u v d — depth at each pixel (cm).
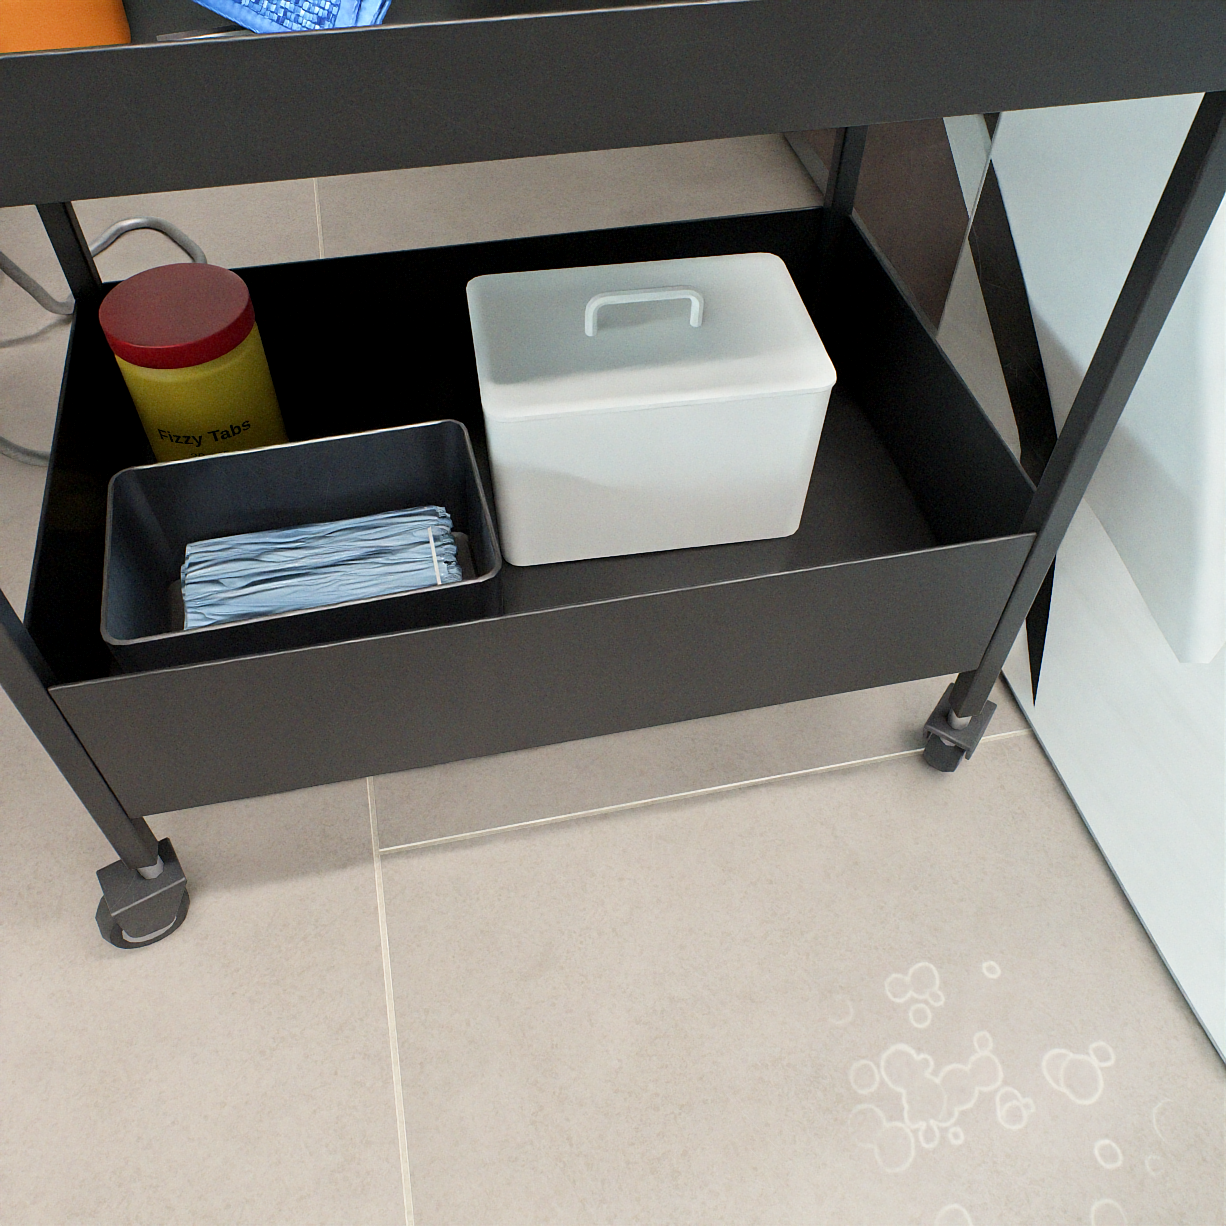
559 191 120.5
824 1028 61.9
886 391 72.0
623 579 65.6
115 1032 61.3
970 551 54.3
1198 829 62.4
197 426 62.8
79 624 56.9
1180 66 36.6
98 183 31.9
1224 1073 60.6
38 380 98.3
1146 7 34.8
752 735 74.6
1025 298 74.1
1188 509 61.7
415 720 55.0
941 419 65.1
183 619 62.6
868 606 56.0
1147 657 66.4
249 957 64.2
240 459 59.4
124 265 110.2
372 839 69.2
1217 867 61.2
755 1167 57.2
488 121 33.0
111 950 64.3
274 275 69.4
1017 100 36.3
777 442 61.4
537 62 32.0
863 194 105.8
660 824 70.1
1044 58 35.3
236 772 55.0
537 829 69.8
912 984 63.6
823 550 67.3
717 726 75.1
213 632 51.4
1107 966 64.4
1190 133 40.1
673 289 60.1
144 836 58.2
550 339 61.1
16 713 75.0
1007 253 75.4
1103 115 63.6
